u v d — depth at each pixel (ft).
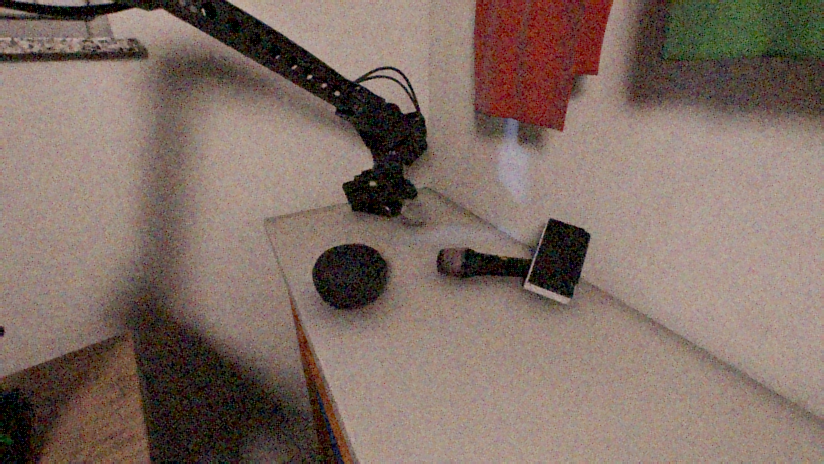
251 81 2.250
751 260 1.247
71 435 1.346
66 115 1.917
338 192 2.814
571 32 1.390
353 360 1.411
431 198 2.910
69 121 1.932
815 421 1.158
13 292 2.108
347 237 2.329
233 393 3.088
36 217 2.023
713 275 1.360
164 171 2.222
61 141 1.948
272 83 2.308
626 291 1.694
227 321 2.803
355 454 1.094
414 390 1.284
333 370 1.368
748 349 1.312
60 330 2.296
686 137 1.340
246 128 2.340
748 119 1.174
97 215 2.151
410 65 2.685
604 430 1.141
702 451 1.078
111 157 2.075
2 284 2.069
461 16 2.299
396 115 2.072
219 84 2.179
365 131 2.098
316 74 1.672
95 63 1.891
